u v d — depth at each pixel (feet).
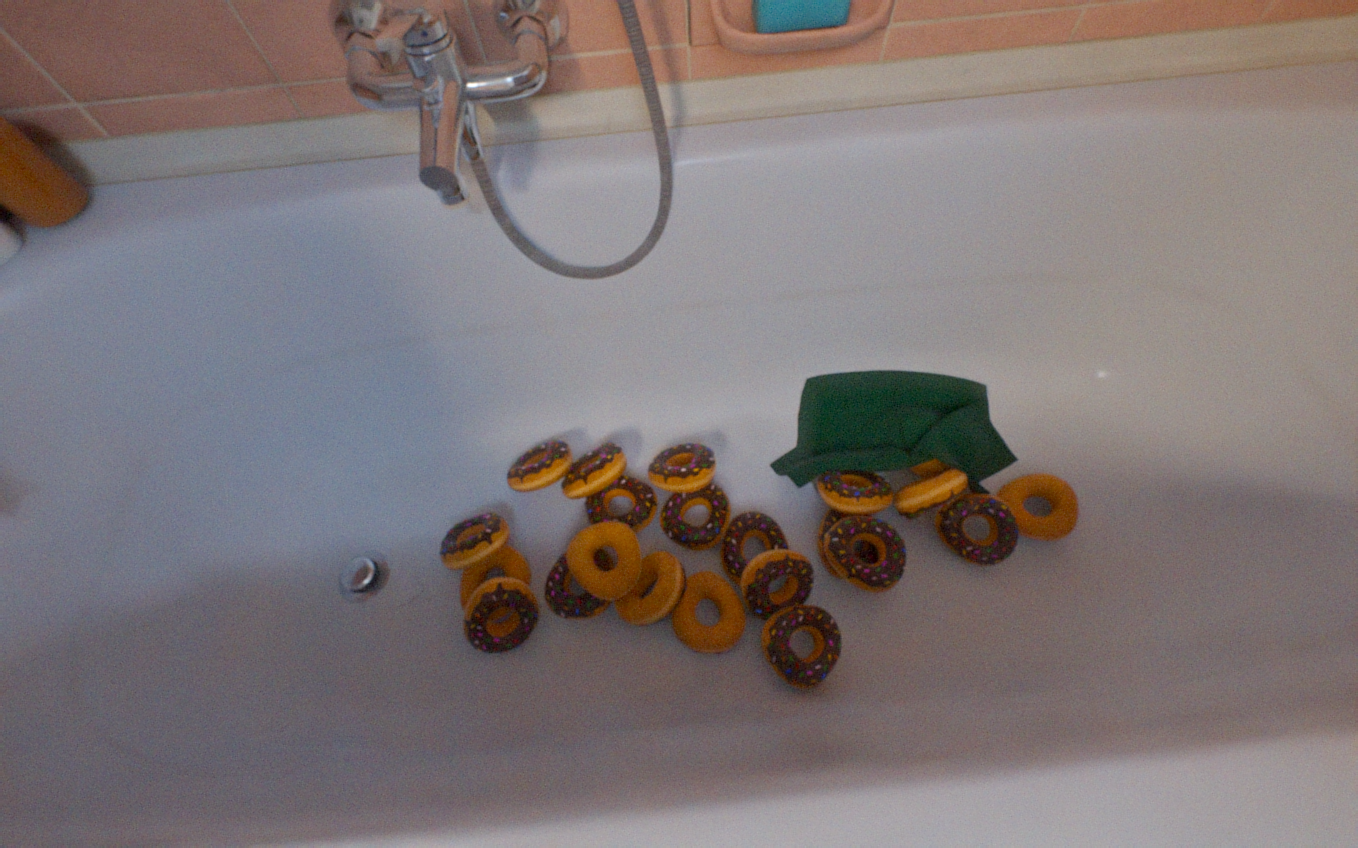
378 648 2.606
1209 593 2.356
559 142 2.095
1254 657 1.904
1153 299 2.594
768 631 2.376
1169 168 2.183
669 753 1.672
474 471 2.988
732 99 2.116
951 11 1.939
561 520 2.852
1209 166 2.170
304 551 2.821
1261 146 2.106
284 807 1.364
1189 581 2.421
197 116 1.995
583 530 2.573
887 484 2.684
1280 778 1.137
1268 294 2.394
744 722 2.187
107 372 2.165
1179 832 1.104
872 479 2.727
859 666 2.470
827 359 2.954
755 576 2.428
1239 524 2.396
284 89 1.951
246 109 1.990
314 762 2.052
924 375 3.005
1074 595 2.577
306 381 2.616
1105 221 2.363
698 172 2.076
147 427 2.332
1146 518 2.605
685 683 2.472
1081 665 2.286
